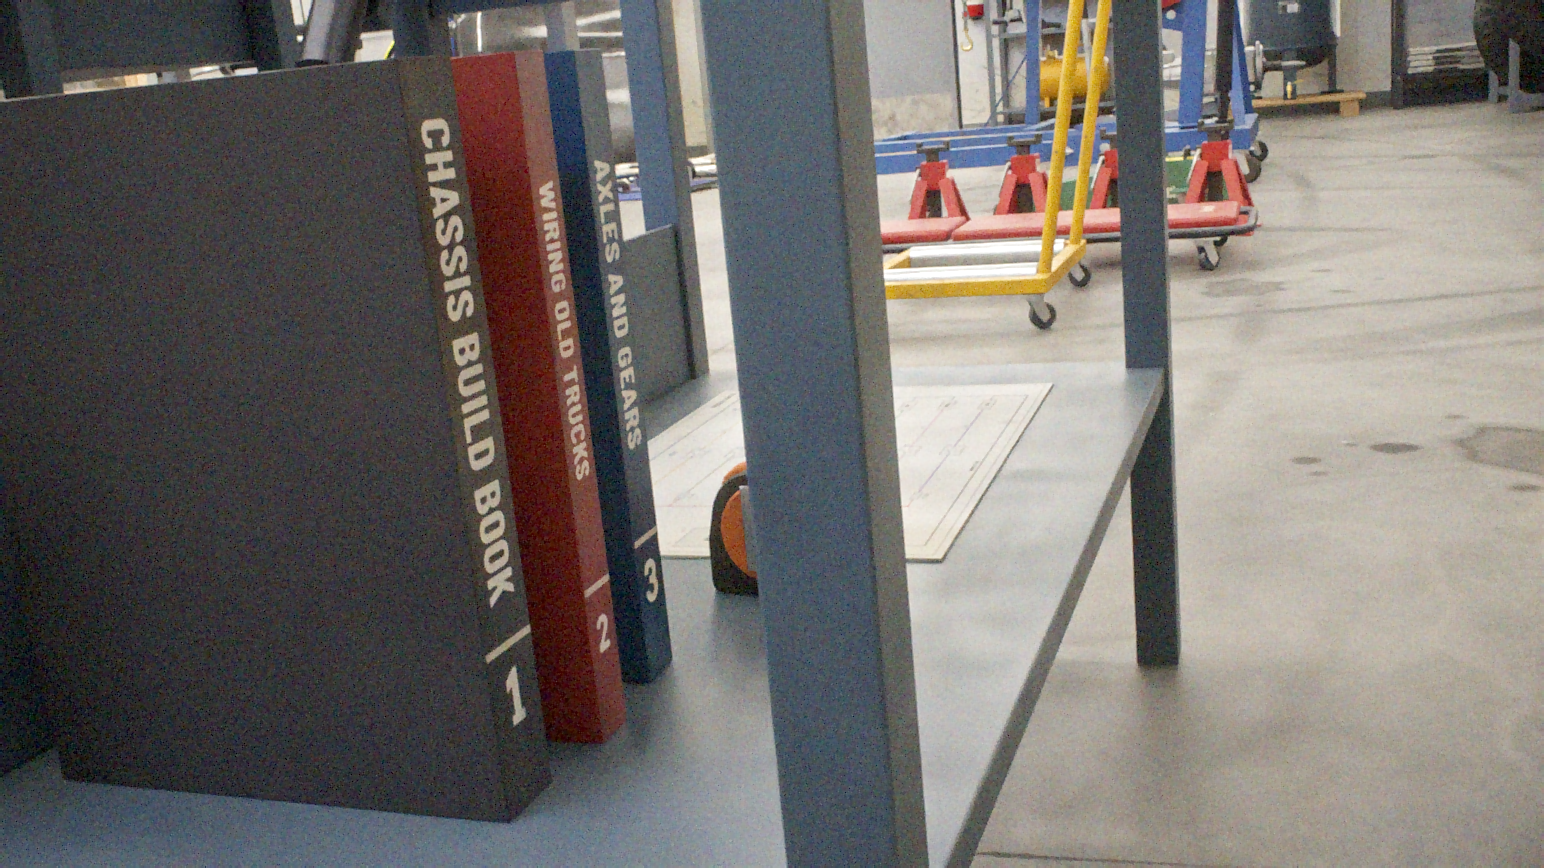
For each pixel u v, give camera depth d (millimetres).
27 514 612
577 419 609
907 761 447
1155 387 1173
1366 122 7481
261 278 543
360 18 1637
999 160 5434
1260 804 1053
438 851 553
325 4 1615
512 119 569
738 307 408
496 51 8783
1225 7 4260
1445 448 1856
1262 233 3901
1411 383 2194
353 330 535
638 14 1303
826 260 397
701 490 993
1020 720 636
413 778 579
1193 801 1066
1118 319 2907
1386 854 976
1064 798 1088
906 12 9493
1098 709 1227
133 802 617
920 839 461
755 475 419
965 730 610
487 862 541
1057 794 1094
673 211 1339
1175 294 3122
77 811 614
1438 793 1045
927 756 591
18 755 662
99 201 559
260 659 589
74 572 611
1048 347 2704
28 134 562
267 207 534
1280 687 1235
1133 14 1173
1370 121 7523
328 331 539
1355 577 1460
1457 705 1173
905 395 1214
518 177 575
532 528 613
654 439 1147
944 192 4162
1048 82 8880
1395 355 2381
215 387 563
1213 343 2603
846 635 423
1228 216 3396
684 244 1350
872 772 431
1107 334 2770
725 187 401
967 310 3170
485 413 553
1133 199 1209
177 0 1950
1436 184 4606
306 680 584
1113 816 1056
